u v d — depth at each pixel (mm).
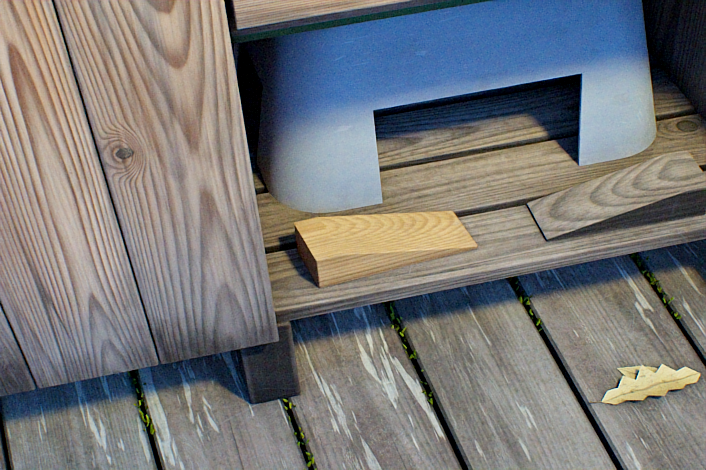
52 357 1136
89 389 1327
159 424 1294
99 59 892
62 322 1102
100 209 1007
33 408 1313
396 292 1221
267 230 1273
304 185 1267
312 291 1216
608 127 1294
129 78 912
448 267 1231
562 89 1403
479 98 1409
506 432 1273
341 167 1251
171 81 923
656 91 1395
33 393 1326
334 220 1224
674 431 1267
